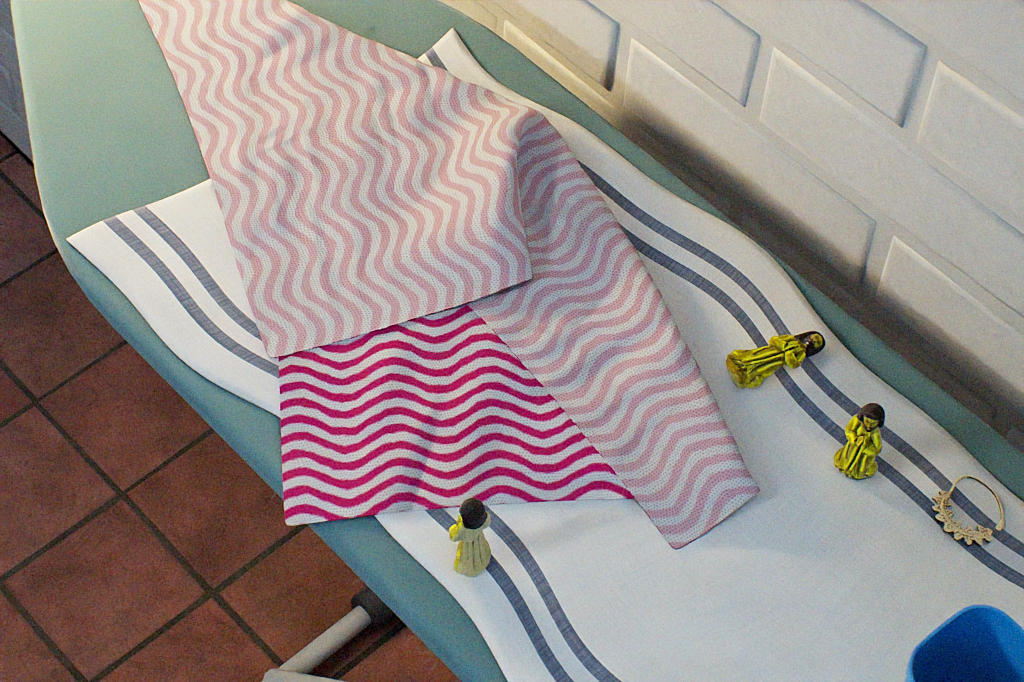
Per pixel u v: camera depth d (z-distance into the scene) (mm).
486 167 1259
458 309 1216
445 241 1236
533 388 1182
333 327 1204
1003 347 1222
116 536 2137
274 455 1152
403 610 1099
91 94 1319
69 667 2045
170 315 1209
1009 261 1176
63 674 2039
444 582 1103
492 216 1236
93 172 1278
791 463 1156
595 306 1217
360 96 1318
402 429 1162
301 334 1201
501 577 1106
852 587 1108
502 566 1110
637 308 1209
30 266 2356
